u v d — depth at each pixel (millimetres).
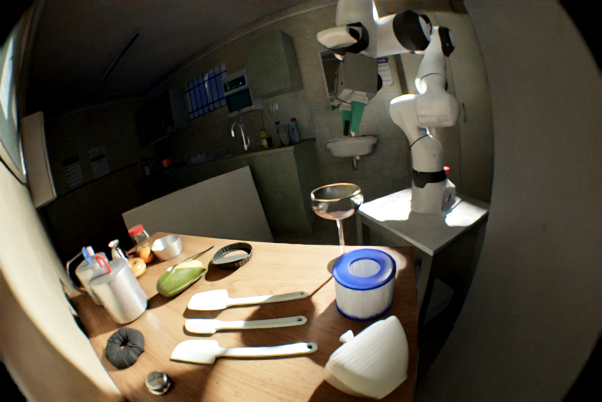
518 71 109
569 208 69
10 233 87
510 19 72
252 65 1900
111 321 341
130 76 2113
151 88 2934
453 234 487
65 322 180
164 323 353
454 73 1122
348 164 2271
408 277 374
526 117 125
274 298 395
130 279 372
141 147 3129
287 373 242
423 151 575
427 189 608
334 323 320
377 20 330
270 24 1898
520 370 78
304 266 491
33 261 166
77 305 377
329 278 434
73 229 1929
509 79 135
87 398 61
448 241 471
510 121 165
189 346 290
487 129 1168
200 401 193
